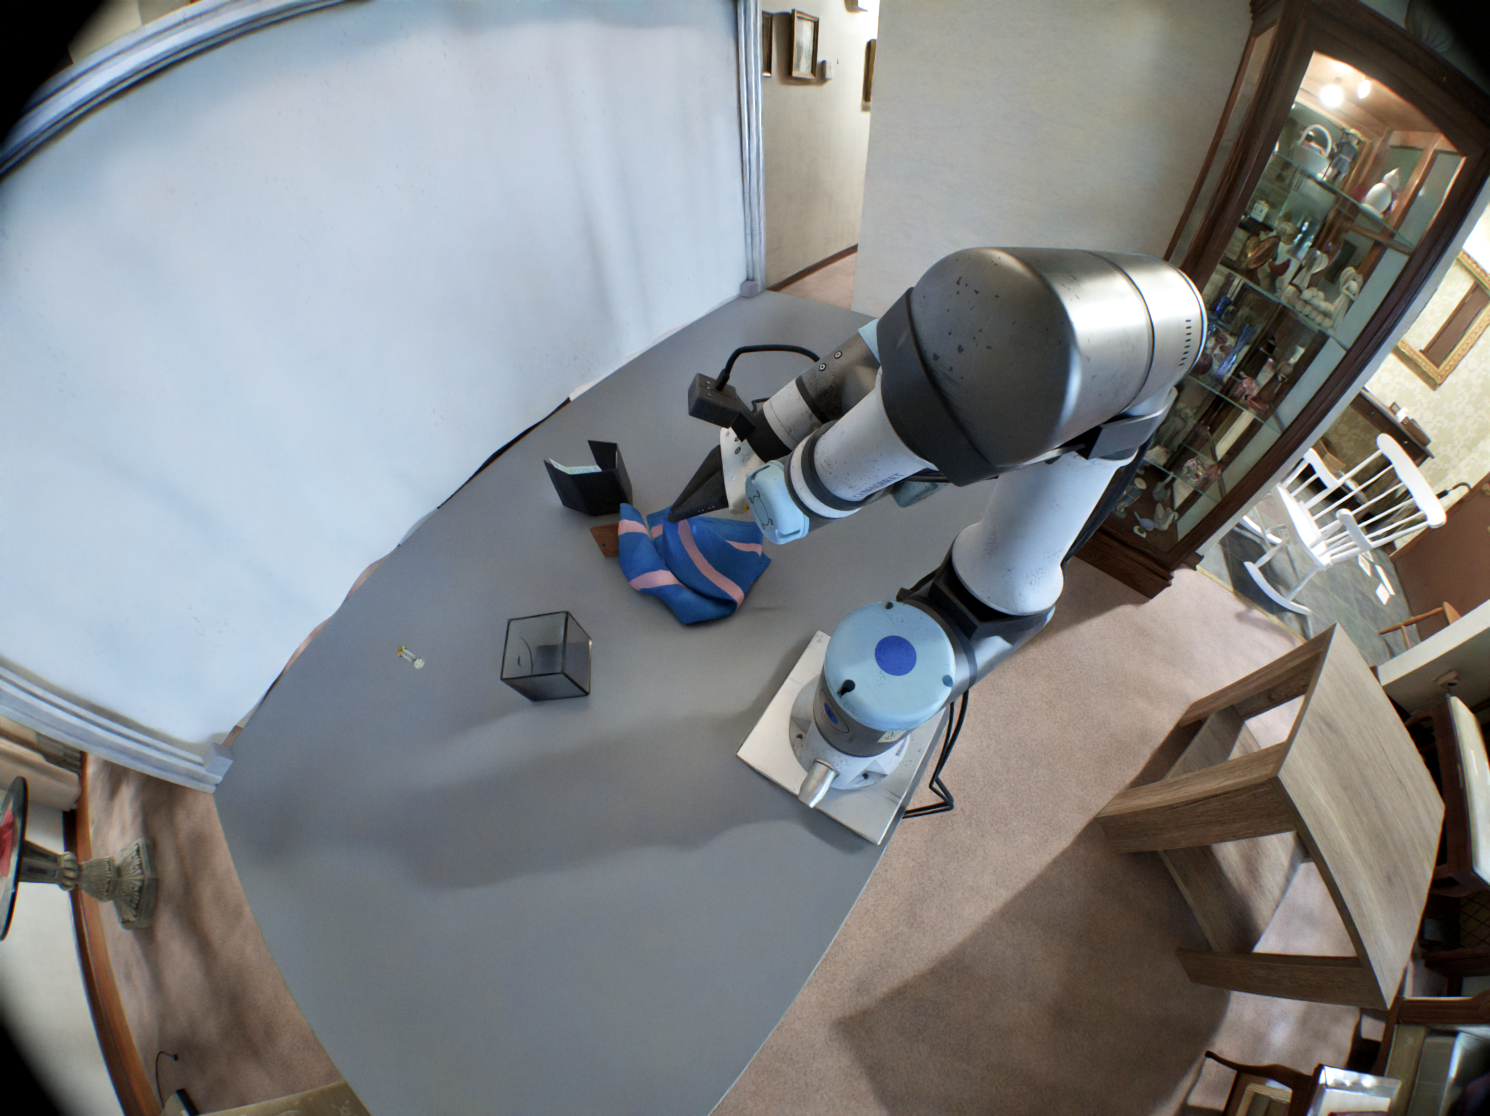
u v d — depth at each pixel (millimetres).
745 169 818
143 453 216
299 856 342
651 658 510
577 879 373
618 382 847
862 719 264
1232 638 1227
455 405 618
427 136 330
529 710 472
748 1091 648
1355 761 422
